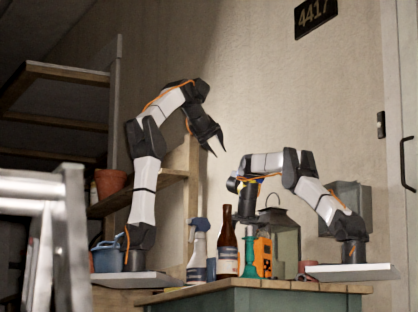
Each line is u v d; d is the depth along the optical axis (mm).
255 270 2573
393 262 2593
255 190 2908
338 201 2560
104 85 5057
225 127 3708
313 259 3013
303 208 3105
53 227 1421
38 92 5300
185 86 2887
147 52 4593
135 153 2753
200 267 3095
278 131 3317
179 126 4127
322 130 3052
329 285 2592
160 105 2804
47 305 1520
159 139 2744
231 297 2502
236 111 3636
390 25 2731
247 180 2895
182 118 4106
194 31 4096
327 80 3058
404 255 2552
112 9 5169
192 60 4079
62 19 5708
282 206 3232
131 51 4805
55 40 6050
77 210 1365
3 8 5591
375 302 2683
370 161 2788
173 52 4288
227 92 3727
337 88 2998
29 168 7087
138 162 2738
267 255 2856
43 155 6585
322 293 2618
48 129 6040
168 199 4146
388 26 2740
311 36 3182
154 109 2782
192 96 2907
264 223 2977
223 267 2640
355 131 2878
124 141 4745
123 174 4392
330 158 2990
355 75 2912
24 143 6381
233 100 3670
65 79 4962
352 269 2348
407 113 2602
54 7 5529
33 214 1528
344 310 2637
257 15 3565
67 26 5818
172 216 4085
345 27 2994
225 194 3641
